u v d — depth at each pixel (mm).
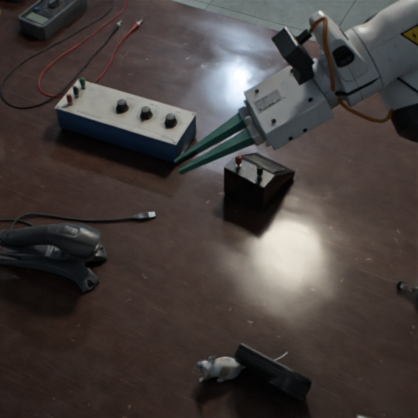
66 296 1499
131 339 1435
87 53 1975
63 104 1753
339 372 1382
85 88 1785
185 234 1591
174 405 1348
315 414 1332
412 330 1434
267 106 1008
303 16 3534
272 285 1505
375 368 1386
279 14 3548
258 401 1350
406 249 1554
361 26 987
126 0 2113
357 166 1703
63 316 1470
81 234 1453
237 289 1501
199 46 1984
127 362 1404
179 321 1458
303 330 1439
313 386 1366
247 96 1032
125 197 1659
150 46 1988
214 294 1495
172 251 1564
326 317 1456
